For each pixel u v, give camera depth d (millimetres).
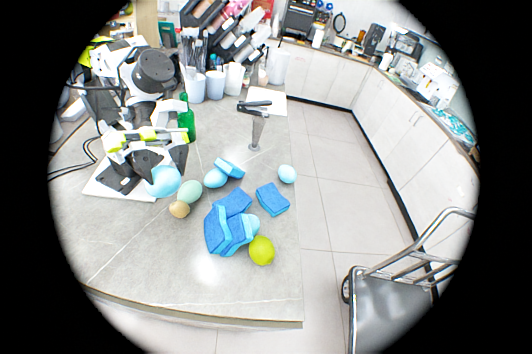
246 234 407
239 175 586
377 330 875
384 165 2270
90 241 402
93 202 472
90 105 385
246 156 718
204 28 1029
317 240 1529
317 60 2732
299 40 2778
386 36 3095
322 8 2786
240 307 385
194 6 938
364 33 3113
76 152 571
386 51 2942
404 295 1030
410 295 1032
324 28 2846
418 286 1079
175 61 916
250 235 413
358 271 1102
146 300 354
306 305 1178
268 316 382
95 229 425
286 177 622
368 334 858
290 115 2892
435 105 1858
